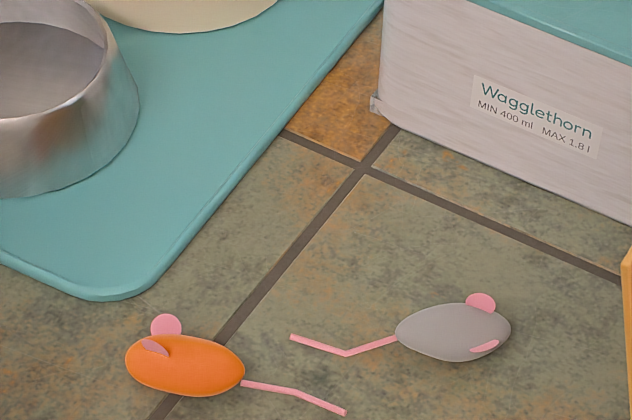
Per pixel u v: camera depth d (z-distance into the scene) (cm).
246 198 86.6
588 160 85.1
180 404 78.0
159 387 77.4
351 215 86.3
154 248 83.8
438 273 84.2
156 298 81.9
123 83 87.8
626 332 46.8
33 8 91.5
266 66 92.9
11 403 77.3
